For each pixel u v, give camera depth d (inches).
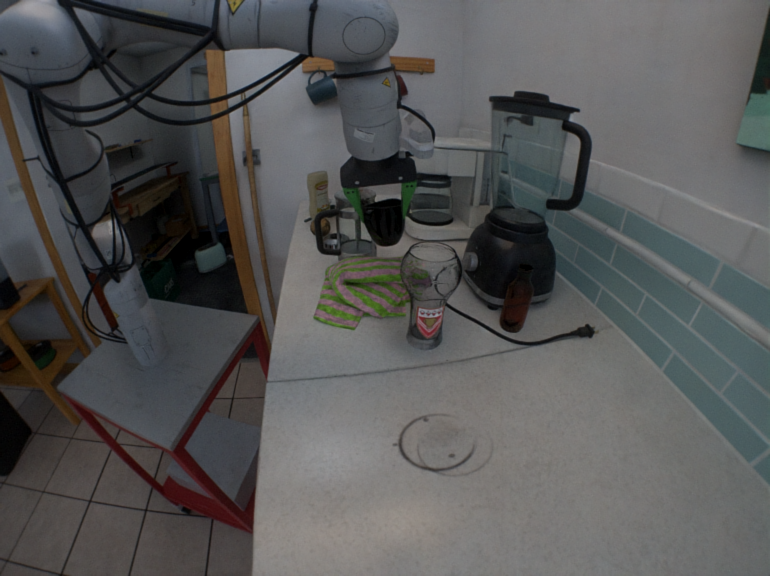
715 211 10.56
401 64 37.41
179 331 27.41
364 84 11.25
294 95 38.31
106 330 55.16
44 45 5.21
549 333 19.25
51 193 38.83
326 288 23.17
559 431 12.72
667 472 9.36
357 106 12.10
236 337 27.05
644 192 15.38
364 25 8.20
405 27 35.09
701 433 10.48
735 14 6.74
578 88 19.46
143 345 22.05
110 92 76.36
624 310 18.28
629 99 14.98
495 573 7.62
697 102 10.32
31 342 46.04
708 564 5.58
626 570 6.51
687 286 12.87
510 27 25.61
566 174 23.13
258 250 49.46
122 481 36.68
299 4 7.62
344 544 8.99
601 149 18.87
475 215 31.01
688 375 12.61
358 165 15.99
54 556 22.97
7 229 36.26
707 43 8.59
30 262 40.70
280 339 19.38
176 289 87.92
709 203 11.07
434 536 9.18
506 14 25.46
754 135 7.52
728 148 9.31
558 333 19.18
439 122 43.24
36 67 5.56
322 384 16.25
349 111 12.56
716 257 10.86
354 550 8.79
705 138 10.47
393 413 14.60
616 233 18.48
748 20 6.33
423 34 35.87
